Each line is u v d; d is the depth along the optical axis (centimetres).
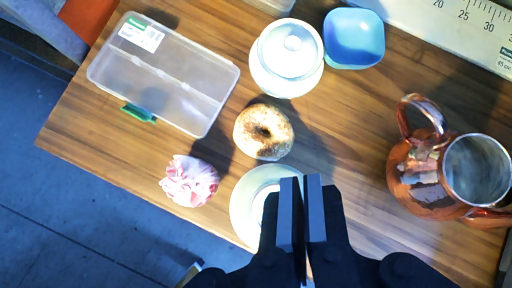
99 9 69.0
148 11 56.8
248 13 58.1
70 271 128.6
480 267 54.5
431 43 59.4
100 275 129.1
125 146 53.3
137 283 129.6
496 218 43.2
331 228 11.3
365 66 53.7
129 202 133.7
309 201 12.0
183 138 54.2
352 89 57.4
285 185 13.1
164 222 133.6
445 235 54.9
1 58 138.4
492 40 59.3
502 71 58.5
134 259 130.8
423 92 58.2
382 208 54.8
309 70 50.9
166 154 53.6
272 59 49.4
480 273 54.4
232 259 133.4
